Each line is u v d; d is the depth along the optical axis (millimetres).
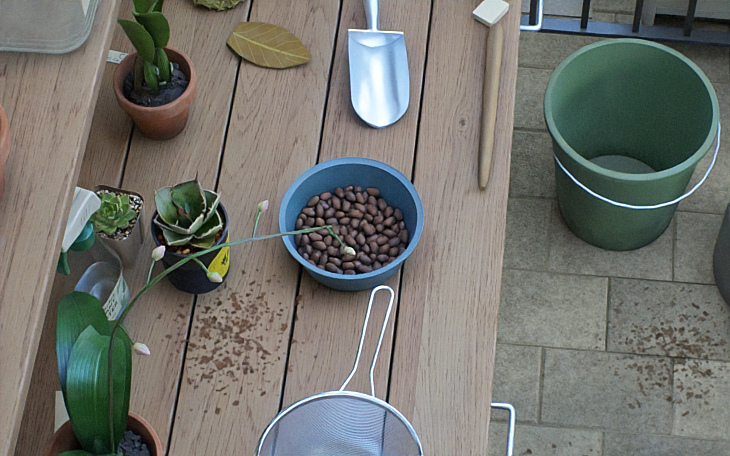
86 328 1824
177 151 2153
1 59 1623
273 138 2159
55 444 1814
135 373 1983
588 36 3364
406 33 2246
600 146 3181
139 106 2080
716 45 3262
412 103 2183
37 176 1547
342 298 2030
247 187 2120
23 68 1616
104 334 1819
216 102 2193
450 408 1947
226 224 1978
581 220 3039
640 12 3223
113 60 2233
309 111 2181
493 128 2140
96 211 2004
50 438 1939
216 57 2233
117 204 2012
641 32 3274
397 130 2161
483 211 2091
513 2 2270
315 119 2174
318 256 2032
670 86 3019
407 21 2257
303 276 2048
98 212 2006
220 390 1967
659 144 3130
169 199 1973
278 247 2071
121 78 2118
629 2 3409
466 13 2262
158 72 2113
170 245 1940
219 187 2121
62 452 1830
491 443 2893
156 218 1963
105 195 2025
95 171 2140
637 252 3090
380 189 2082
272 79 2210
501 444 2891
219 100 2194
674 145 3092
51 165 1553
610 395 2935
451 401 1952
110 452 1780
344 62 2222
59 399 1965
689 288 3046
